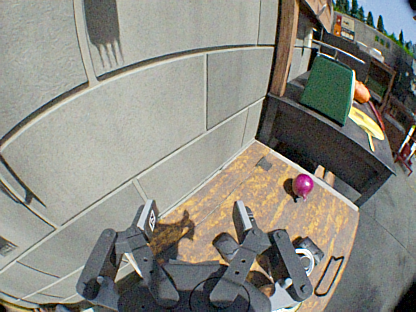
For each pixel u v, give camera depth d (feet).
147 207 0.414
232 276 0.212
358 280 1.337
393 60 2.556
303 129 1.714
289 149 3.647
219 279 0.222
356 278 1.414
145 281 0.194
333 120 1.297
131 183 0.958
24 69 0.256
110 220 0.958
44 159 0.468
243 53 1.091
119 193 0.916
